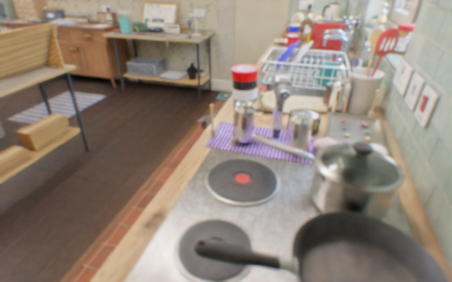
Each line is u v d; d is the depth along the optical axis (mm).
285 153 851
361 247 541
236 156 831
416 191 710
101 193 2069
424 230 604
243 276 497
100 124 3012
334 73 1277
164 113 3261
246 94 1099
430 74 738
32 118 3114
